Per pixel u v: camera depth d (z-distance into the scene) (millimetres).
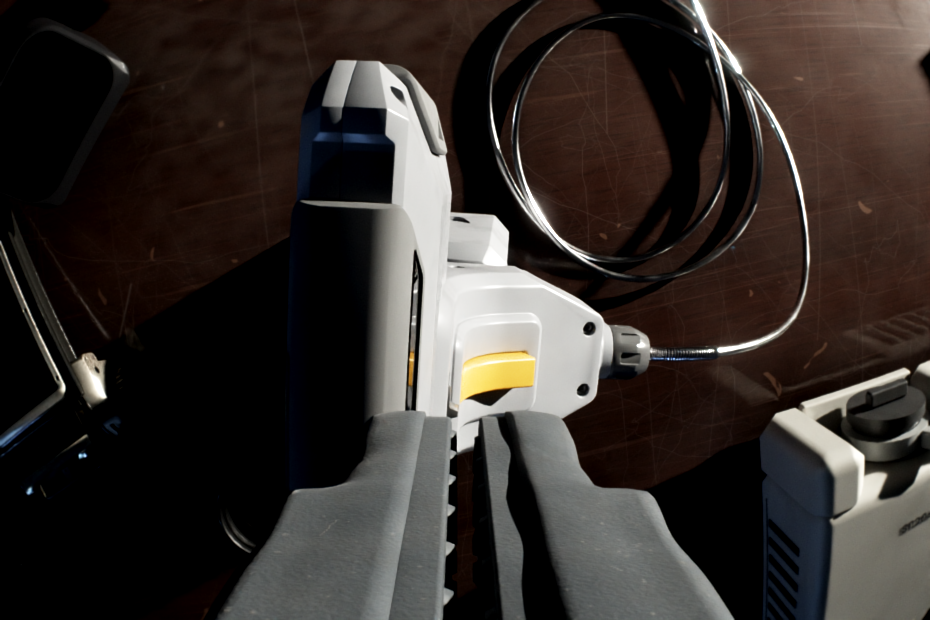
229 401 412
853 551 350
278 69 384
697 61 397
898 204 420
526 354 243
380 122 138
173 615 434
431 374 177
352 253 140
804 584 365
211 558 428
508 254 409
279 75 384
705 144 406
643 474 437
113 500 418
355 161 141
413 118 152
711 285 420
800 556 370
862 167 414
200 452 416
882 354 436
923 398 372
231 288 402
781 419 404
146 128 383
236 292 402
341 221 140
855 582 355
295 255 143
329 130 138
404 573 52
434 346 181
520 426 88
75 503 417
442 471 74
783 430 396
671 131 403
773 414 437
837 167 413
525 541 57
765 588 430
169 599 432
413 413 94
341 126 138
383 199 142
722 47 392
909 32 401
